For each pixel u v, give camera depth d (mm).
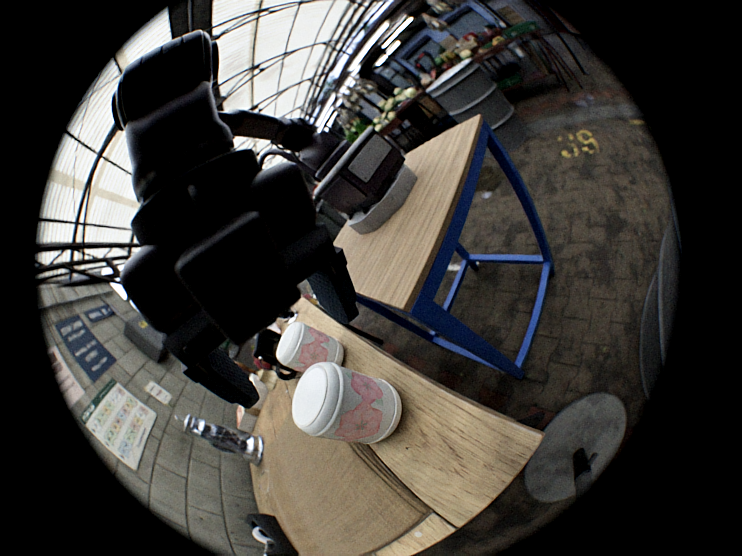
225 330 54
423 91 1956
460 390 813
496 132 1240
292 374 449
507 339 767
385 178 460
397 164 474
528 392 530
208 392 1236
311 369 212
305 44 2003
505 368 465
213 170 51
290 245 87
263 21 942
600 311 389
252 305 59
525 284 821
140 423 372
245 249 54
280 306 67
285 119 388
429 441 151
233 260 52
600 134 411
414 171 525
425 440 155
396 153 467
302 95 3978
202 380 71
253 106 2943
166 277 51
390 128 2889
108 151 520
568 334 502
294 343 315
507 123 1133
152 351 995
